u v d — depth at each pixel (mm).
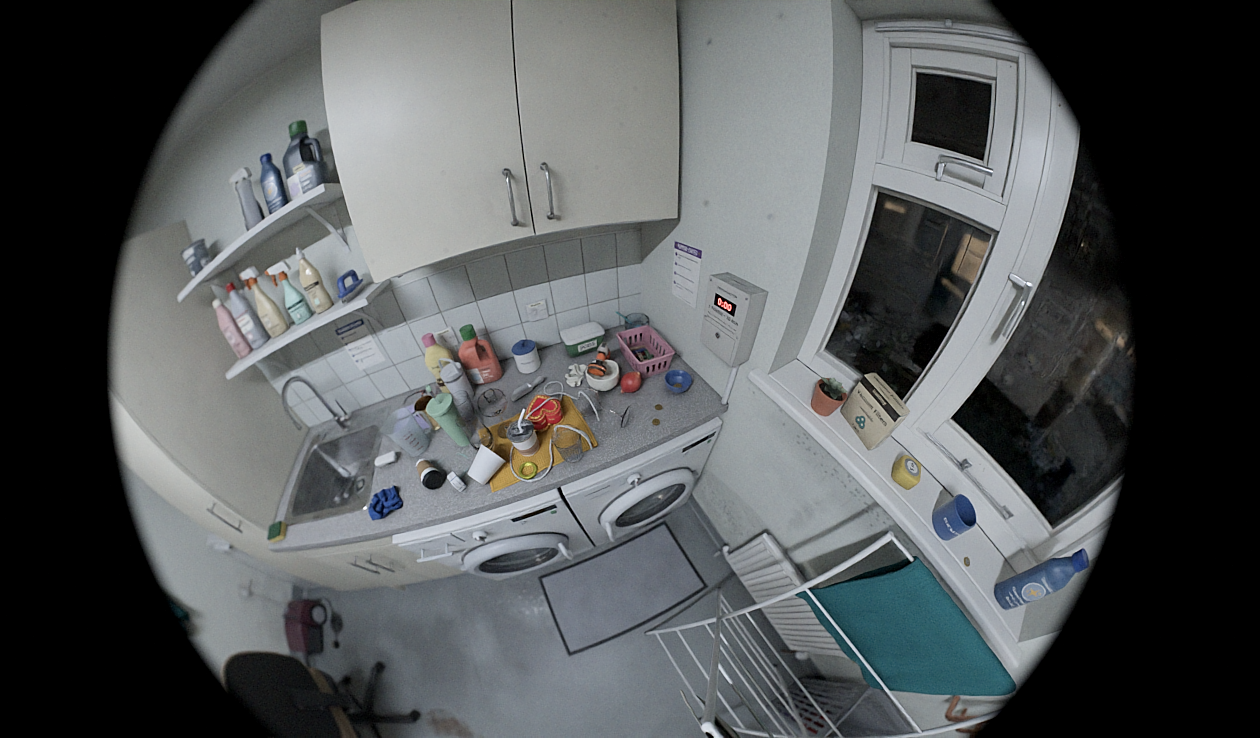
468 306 891
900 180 266
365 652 470
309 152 273
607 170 571
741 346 642
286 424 575
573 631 845
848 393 544
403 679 443
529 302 1003
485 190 480
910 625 139
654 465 809
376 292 586
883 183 302
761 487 774
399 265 472
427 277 756
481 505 583
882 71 162
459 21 200
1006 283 136
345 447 742
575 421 816
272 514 346
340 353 693
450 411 645
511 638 787
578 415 835
